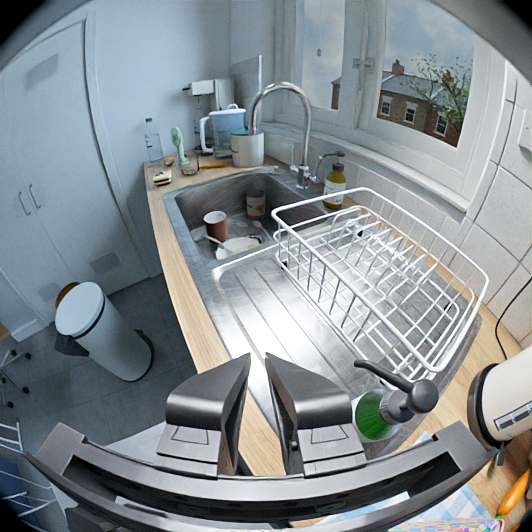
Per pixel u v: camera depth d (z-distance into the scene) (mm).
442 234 443
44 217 827
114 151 921
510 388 152
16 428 440
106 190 1035
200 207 802
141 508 169
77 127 680
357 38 385
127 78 674
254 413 258
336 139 672
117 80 647
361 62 420
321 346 337
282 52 677
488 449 146
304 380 81
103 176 970
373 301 400
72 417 763
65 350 581
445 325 352
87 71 485
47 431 605
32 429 545
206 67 866
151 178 854
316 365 314
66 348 589
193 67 830
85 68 472
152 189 759
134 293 1517
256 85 821
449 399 244
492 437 148
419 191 464
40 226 832
